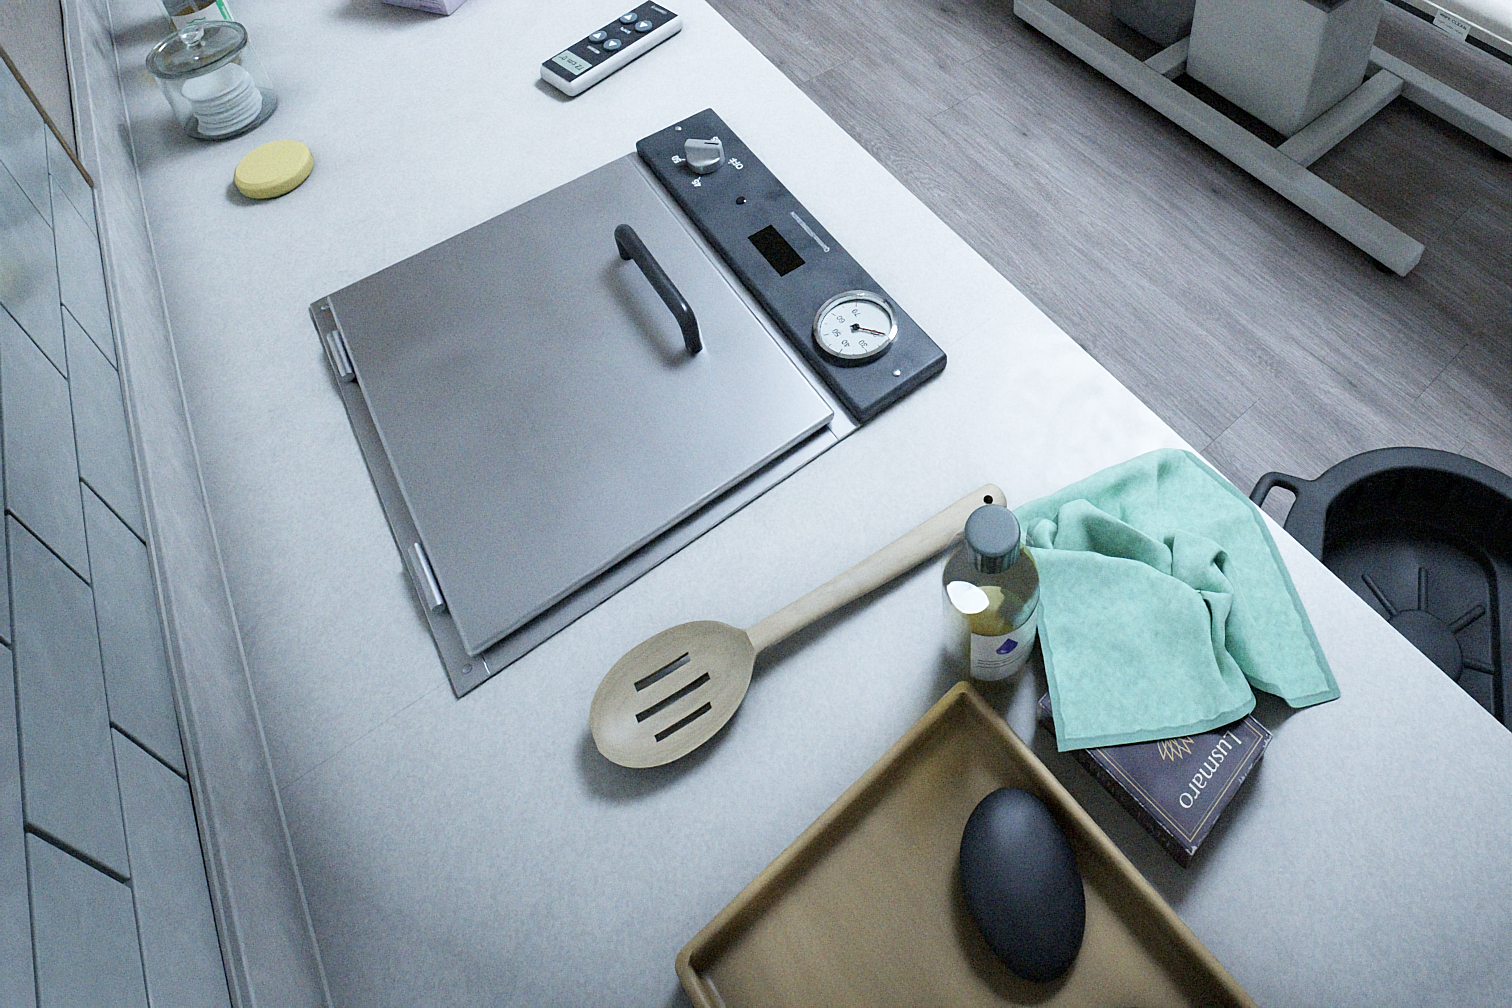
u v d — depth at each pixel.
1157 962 0.489
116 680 0.455
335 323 0.808
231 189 0.933
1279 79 2.168
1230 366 1.781
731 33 1.144
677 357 0.777
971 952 0.492
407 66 1.088
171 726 0.486
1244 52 2.219
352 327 0.790
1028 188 2.137
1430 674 0.607
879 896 0.511
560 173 0.960
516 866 0.522
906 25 2.599
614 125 1.017
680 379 0.761
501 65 1.092
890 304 0.814
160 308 0.812
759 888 0.498
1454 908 0.510
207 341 0.794
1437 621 1.410
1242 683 0.589
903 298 0.848
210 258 0.864
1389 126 2.299
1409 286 1.925
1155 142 2.254
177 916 0.402
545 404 0.740
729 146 0.972
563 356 0.774
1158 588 0.621
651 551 0.665
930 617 0.637
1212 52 2.298
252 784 0.524
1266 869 0.526
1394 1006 0.478
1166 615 0.606
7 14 0.818
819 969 0.486
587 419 0.731
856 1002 0.475
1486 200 2.109
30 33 0.863
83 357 0.613
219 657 0.570
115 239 0.775
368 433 0.729
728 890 0.517
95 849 0.370
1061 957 0.480
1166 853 0.533
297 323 0.811
